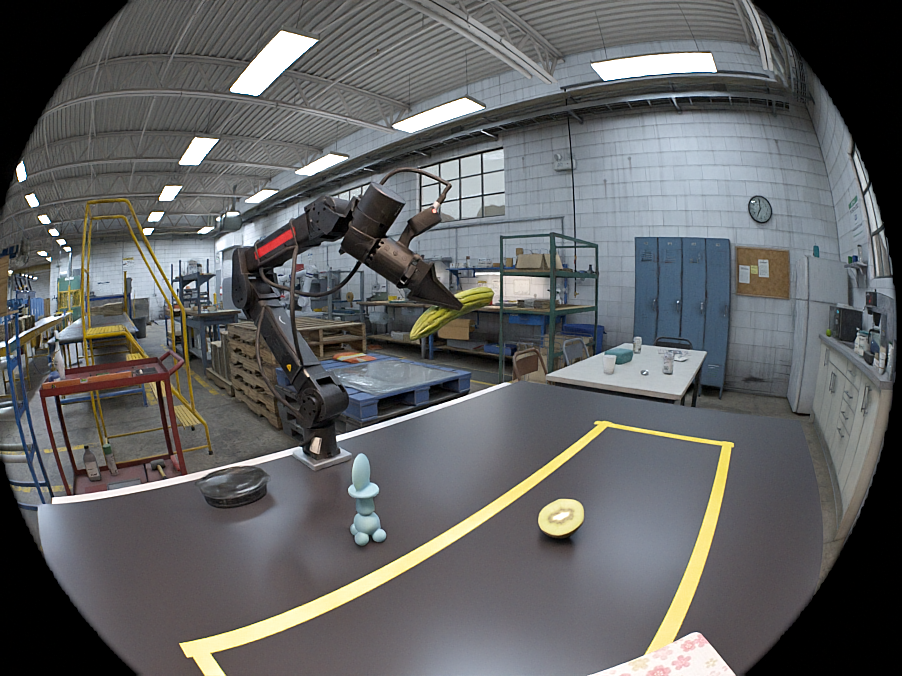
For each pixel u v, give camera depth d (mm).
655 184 4422
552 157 5397
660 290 4174
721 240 3570
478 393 1167
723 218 3856
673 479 564
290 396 2929
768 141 3141
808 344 2719
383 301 7621
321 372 688
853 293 2183
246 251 705
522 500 557
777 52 2318
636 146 4499
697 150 3918
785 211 3205
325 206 583
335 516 509
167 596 275
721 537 376
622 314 4989
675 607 280
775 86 2546
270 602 318
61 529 276
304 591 346
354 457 714
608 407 982
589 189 5086
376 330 8355
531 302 3964
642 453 684
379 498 567
